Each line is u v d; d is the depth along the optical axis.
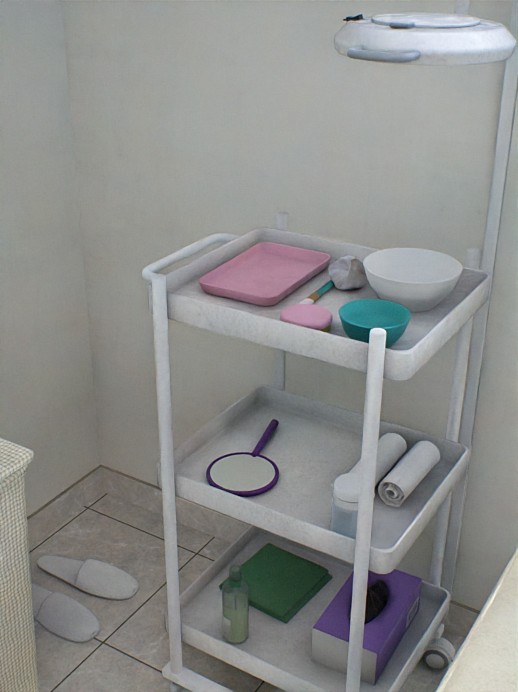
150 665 1.797
